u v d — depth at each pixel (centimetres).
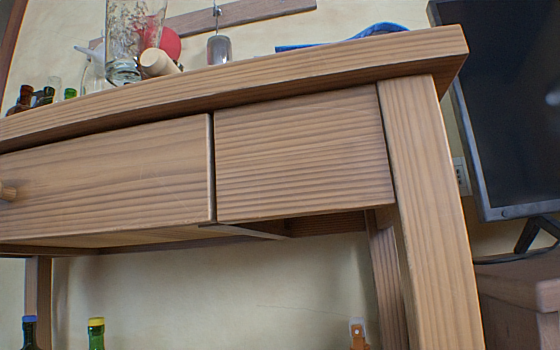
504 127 44.4
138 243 61.6
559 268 25.4
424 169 23.0
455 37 22.9
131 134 28.5
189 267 68.8
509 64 46.4
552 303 20.3
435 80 26.2
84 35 91.7
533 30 46.9
